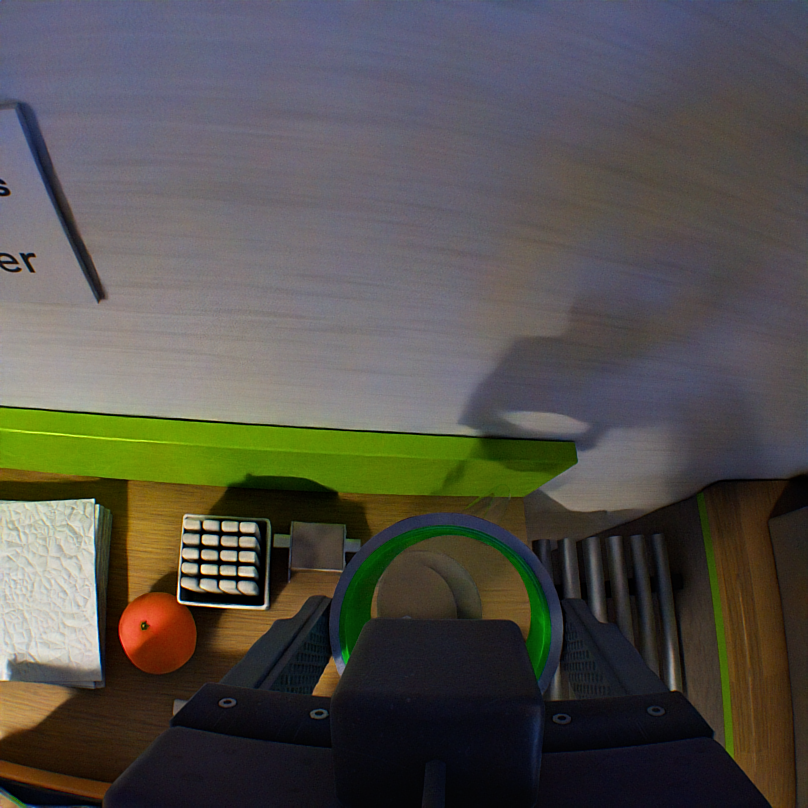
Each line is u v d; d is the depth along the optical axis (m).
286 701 0.102
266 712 0.096
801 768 0.474
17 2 0.098
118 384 0.326
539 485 0.511
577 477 0.575
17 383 0.315
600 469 0.550
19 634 0.353
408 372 0.329
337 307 0.260
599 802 0.066
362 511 0.507
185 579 0.357
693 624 0.667
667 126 0.159
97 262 0.212
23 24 0.105
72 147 0.152
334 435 0.405
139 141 0.156
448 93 0.151
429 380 0.340
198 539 0.368
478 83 0.147
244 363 0.309
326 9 0.122
